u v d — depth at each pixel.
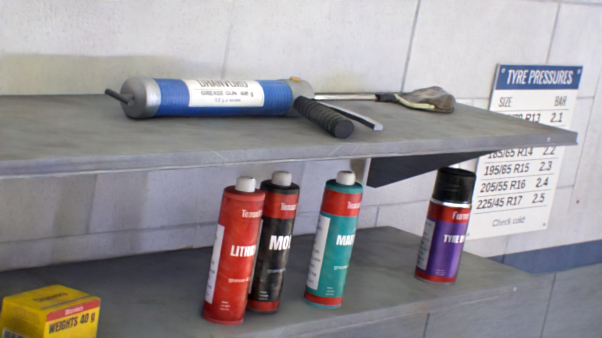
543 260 2.914
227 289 1.752
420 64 2.408
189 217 2.106
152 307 1.794
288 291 1.956
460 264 2.252
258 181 2.194
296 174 2.256
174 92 1.747
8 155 1.412
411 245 2.336
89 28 1.859
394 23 2.323
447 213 2.077
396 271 2.151
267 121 1.859
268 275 1.820
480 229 2.690
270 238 1.807
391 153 1.844
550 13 2.655
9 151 1.432
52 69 1.834
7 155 1.412
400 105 2.203
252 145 1.664
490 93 2.589
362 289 2.021
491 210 2.698
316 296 1.896
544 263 2.921
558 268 2.970
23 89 1.810
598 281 3.120
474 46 2.508
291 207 1.805
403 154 1.862
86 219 1.959
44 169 1.429
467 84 2.527
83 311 1.603
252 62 2.105
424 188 2.526
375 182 2.367
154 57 1.958
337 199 1.860
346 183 1.869
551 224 2.893
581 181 2.929
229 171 2.139
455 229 2.084
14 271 1.867
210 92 1.788
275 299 1.837
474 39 2.501
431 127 2.014
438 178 2.085
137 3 1.906
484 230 2.701
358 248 2.263
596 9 2.770
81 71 1.871
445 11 2.414
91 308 1.616
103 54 1.889
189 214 2.104
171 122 1.746
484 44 2.528
